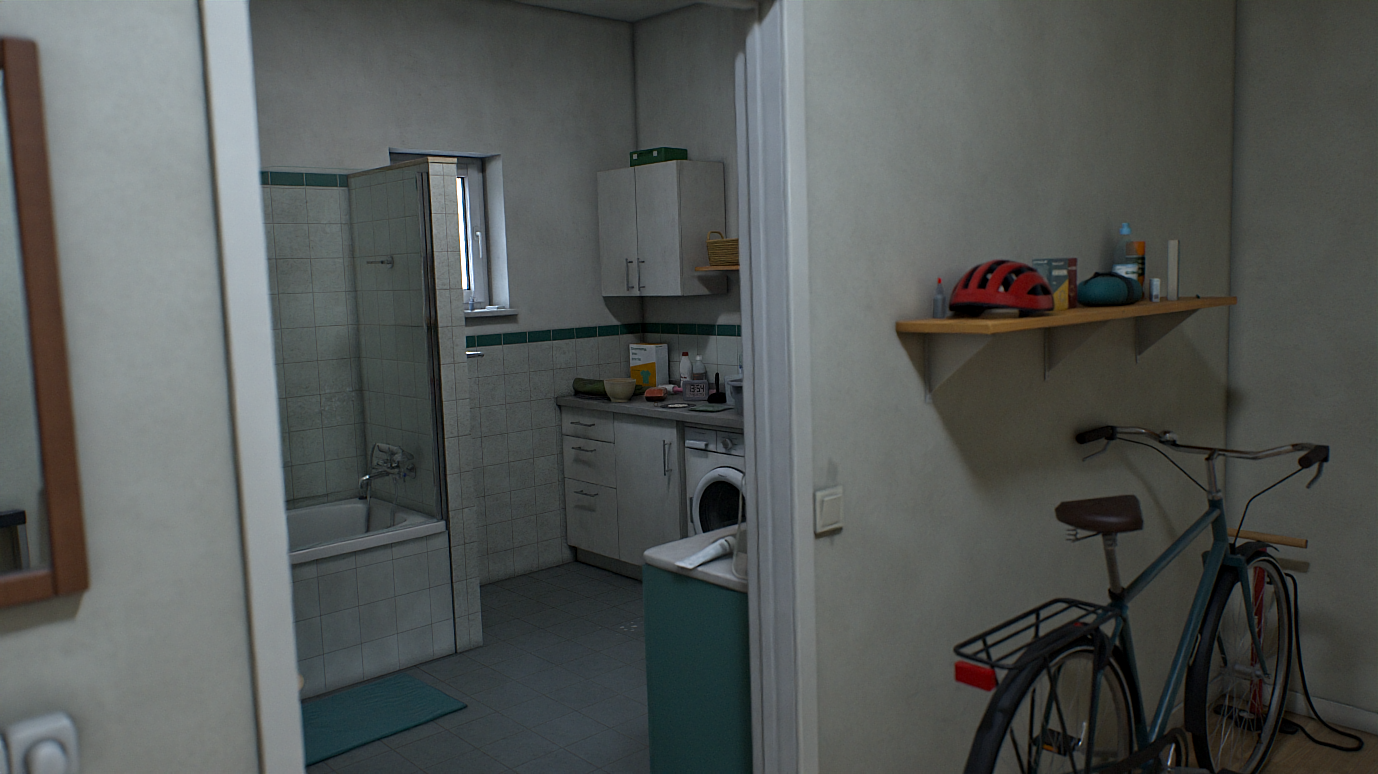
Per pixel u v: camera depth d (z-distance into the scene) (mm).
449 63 4891
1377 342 3177
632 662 4081
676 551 2516
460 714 3648
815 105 2009
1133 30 2894
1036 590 2702
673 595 2452
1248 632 3540
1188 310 2907
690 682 2436
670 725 2508
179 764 1279
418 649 4133
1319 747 3202
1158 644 3244
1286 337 3364
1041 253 2622
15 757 1122
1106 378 2903
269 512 1323
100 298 1191
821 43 2010
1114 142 2855
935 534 2371
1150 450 3125
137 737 1245
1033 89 2551
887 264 2192
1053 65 2610
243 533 1310
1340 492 3291
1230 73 3375
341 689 3906
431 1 4811
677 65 5386
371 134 4650
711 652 2369
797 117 1955
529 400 5295
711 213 5155
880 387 2200
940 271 2326
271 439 1319
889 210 2186
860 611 2197
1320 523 3342
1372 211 3153
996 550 2556
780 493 2039
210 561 1290
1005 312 2456
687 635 2427
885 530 2241
